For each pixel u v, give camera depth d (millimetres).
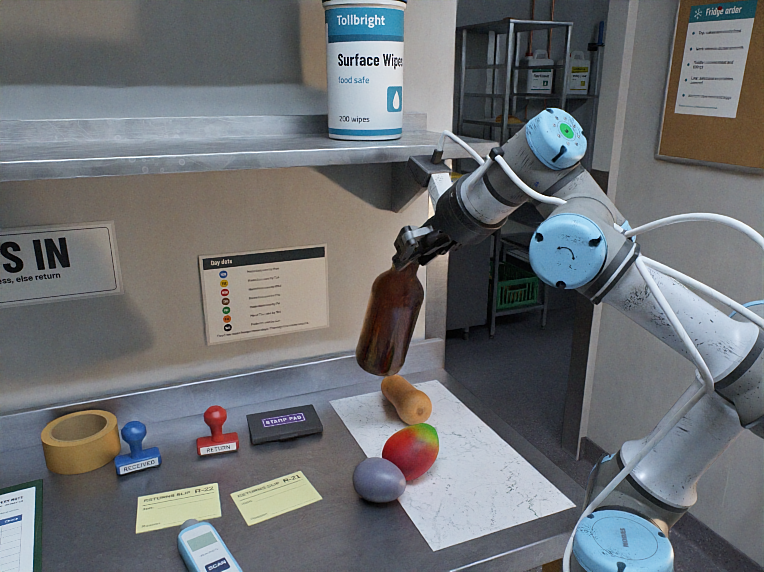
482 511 823
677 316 518
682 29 1826
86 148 795
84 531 787
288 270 1085
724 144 1746
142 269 990
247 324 1084
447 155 877
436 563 737
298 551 755
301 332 1133
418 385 1163
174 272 1011
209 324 1057
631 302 530
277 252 1068
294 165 795
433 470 910
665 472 648
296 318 1118
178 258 1007
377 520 809
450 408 1082
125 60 896
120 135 915
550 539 779
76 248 940
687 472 642
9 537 770
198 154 746
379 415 1059
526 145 619
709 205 1828
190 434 1003
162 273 1004
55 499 847
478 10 3794
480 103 3984
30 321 947
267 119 991
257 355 1112
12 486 869
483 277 3452
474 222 703
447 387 1160
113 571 723
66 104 883
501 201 674
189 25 915
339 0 846
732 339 510
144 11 888
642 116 2017
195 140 906
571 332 3761
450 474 901
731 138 1724
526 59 3839
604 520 616
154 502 840
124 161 715
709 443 623
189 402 1051
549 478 895
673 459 643
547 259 526
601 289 531
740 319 611
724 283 1814
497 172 656
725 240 1794
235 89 967
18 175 678
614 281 523
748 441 1804
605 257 525
